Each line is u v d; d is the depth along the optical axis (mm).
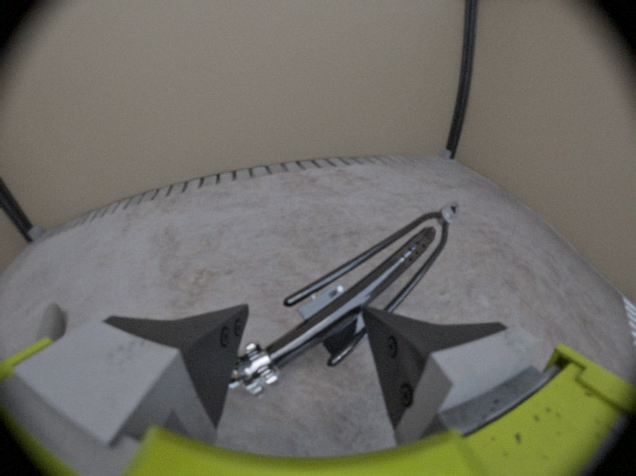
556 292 152
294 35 261
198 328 53
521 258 210
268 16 220
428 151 555
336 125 412
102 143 223
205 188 328
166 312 145
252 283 181
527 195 360
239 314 82
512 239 246
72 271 152
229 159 372
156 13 133
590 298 126
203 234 231
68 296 122
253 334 142
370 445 79
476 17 250
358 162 459
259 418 93
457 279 187
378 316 78
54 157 164
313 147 426
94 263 172
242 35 231
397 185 358
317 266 201
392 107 425
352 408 101
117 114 212
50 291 115
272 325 150
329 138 426
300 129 390
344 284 184
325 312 95
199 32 196
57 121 137
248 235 233
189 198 301
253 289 175
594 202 170
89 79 139
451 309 159
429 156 560
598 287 136
